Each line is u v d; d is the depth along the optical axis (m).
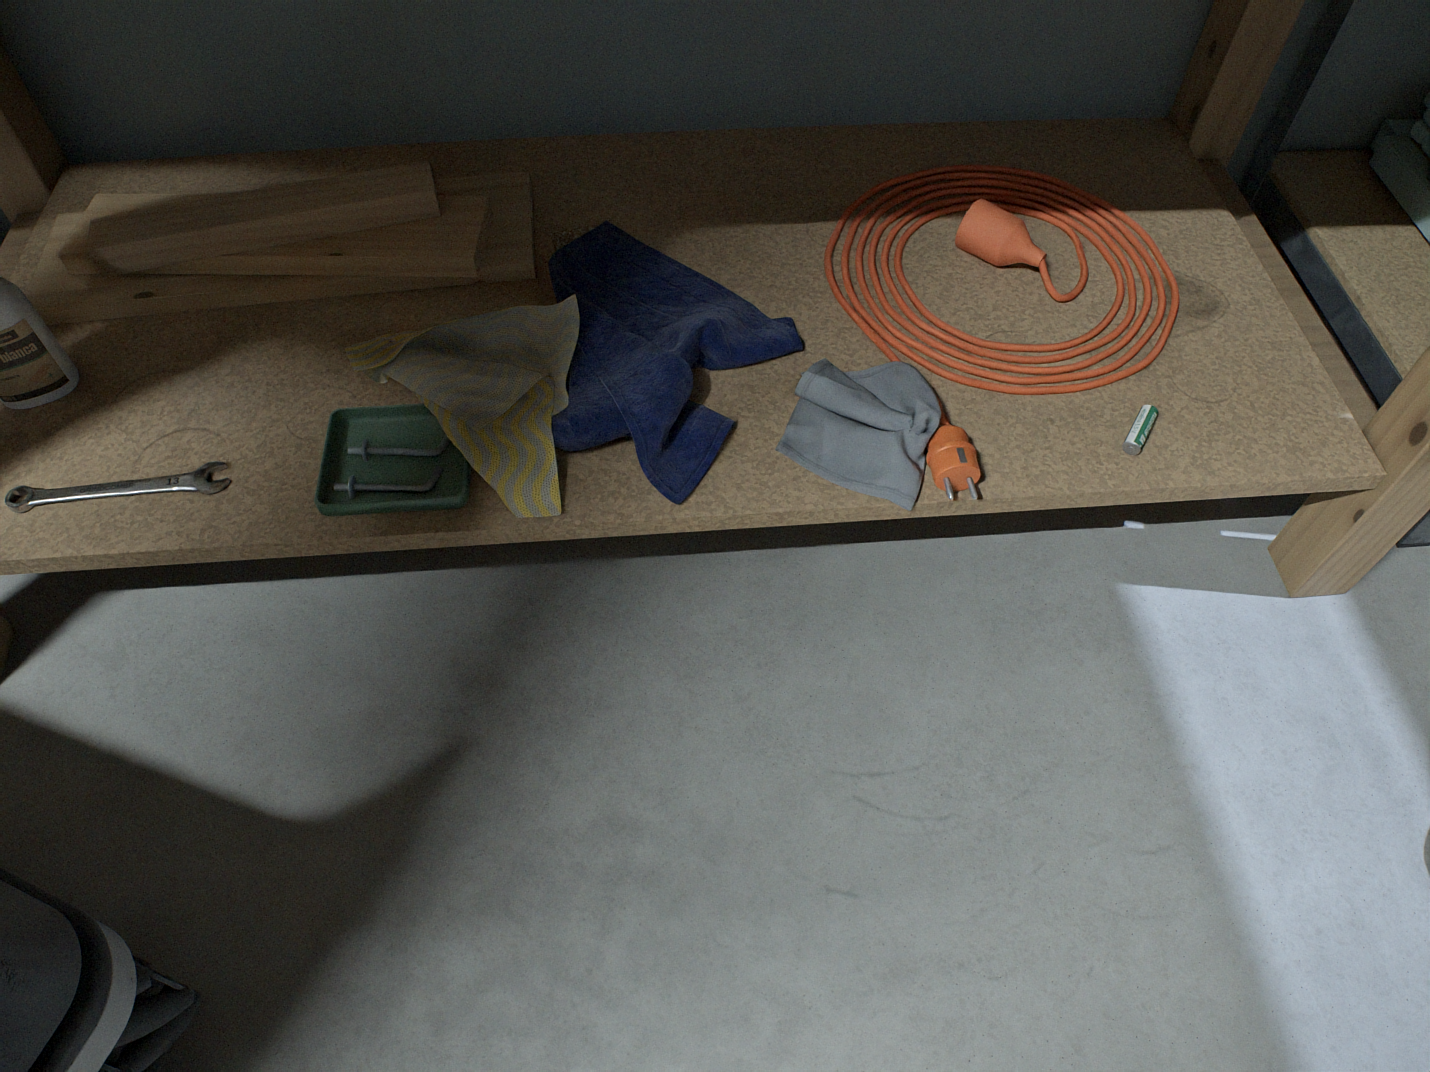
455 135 1.062
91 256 0.829
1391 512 0.822
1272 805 0.817
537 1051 0.706
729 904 0.768
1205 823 0.808
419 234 0.884
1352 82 1.093
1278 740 0.851
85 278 0.880
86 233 0.883
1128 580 0.944
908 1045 0.711
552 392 0.810
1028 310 0.896
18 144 0.935
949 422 0.817
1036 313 0.894
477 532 0.751
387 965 0.738
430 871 0.779
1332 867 0.787
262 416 0.812
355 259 0.868
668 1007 0.725
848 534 0.971
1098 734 0.853
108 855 0.781
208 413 0.813
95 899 0.761
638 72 1.022
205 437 0.798
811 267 0.925
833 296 0.902
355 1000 0.723
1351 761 0.840
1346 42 1.052
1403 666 0.893
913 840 0.799
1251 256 0.946
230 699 0.861
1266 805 0.817
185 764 0.826
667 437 0.783
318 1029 0.711
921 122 1.098
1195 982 0.737
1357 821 0.809
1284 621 0.920
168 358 0.849
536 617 0.913
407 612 0.914
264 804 0.808
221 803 0.808
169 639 0.894
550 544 0.960
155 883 0.769
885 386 0.826
